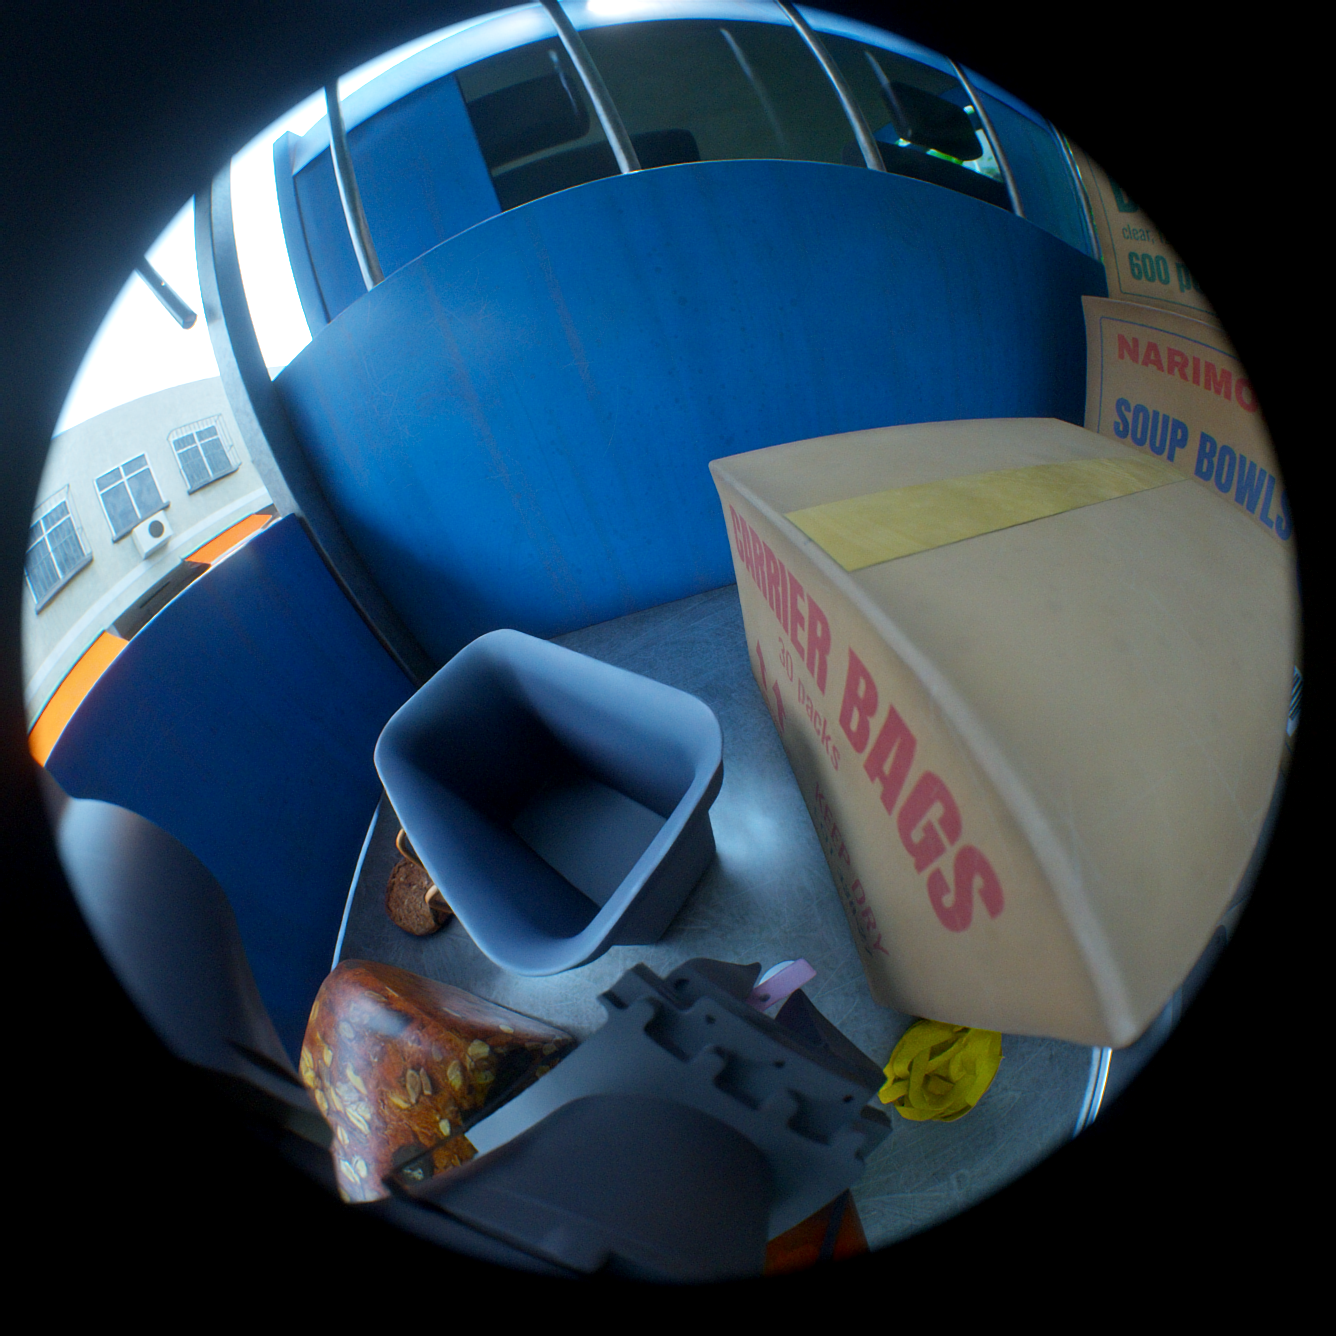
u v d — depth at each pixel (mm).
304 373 225
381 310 214
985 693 52
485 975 178
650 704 168
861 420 345
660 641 420
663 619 452
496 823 240
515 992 167
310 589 299
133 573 1864
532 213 187
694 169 168
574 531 407
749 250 229
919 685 64
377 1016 76
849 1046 56
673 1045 51
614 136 139
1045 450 131
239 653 196
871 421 346
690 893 207
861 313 266
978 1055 55
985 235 160
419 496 352
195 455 2946
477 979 175
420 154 126
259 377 190
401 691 423
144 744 80
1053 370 261
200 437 3075
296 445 269
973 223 154
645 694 170
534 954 90
